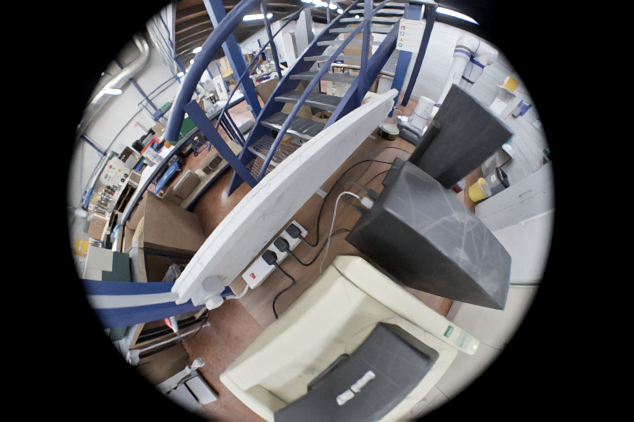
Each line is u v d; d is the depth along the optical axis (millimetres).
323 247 370
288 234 364
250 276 314
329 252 366
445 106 195
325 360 99
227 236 194
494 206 581
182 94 136
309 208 440
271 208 300
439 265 99
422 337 87
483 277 53
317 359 101
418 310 94
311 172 352
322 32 711
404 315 97
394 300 109
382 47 491
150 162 721
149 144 1264
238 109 3120
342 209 424
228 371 66
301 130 976
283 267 358
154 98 2345
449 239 88
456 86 128
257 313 290
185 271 165
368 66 588
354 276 132
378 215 136
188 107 167
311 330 105
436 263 102
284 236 362
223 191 1502
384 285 121
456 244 83
